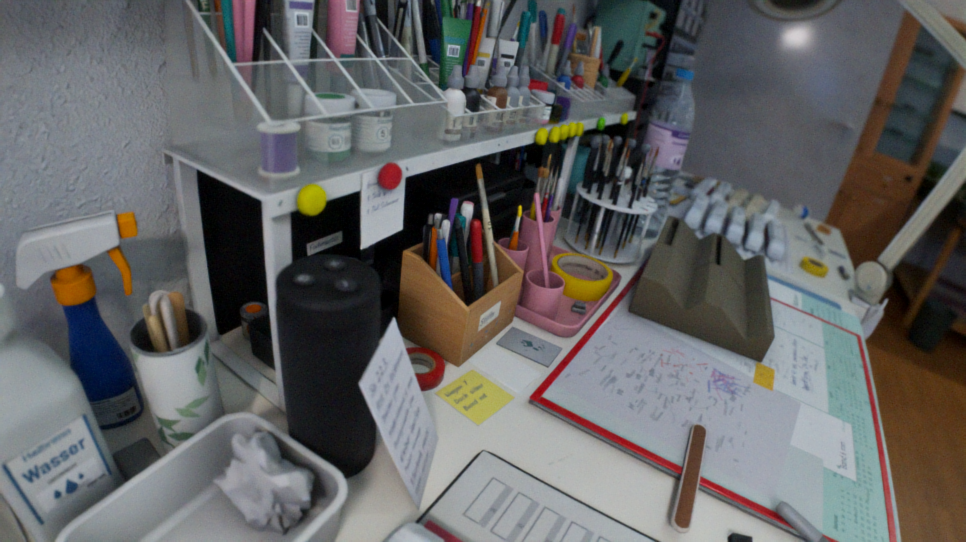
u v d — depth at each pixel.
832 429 0.517
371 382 0.330
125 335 0.428
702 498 0.425
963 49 0.626
